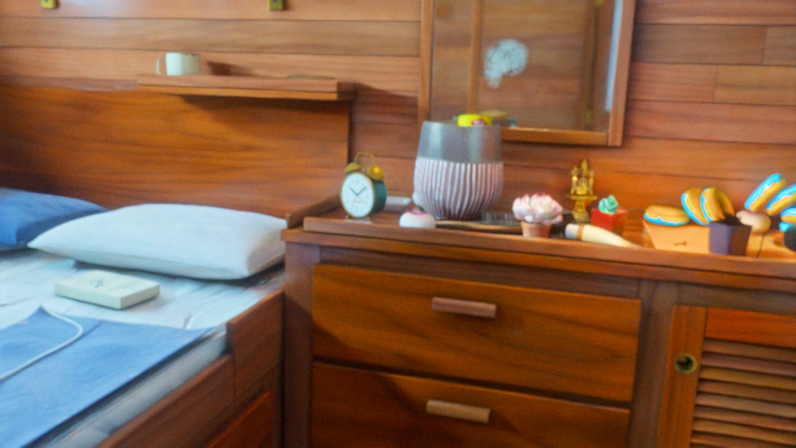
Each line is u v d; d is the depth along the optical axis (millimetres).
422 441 1389
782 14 1505
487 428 1344
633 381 1250
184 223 1598
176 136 1952
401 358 1368
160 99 1944
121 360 1104
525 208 1299
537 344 1286
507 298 1285
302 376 1461
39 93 2053
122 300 1347
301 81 1675
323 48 1806
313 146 1843
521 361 1300
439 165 1484
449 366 1342
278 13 1823
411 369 1367
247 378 1310
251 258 1494
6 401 953
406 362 1366
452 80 1718
